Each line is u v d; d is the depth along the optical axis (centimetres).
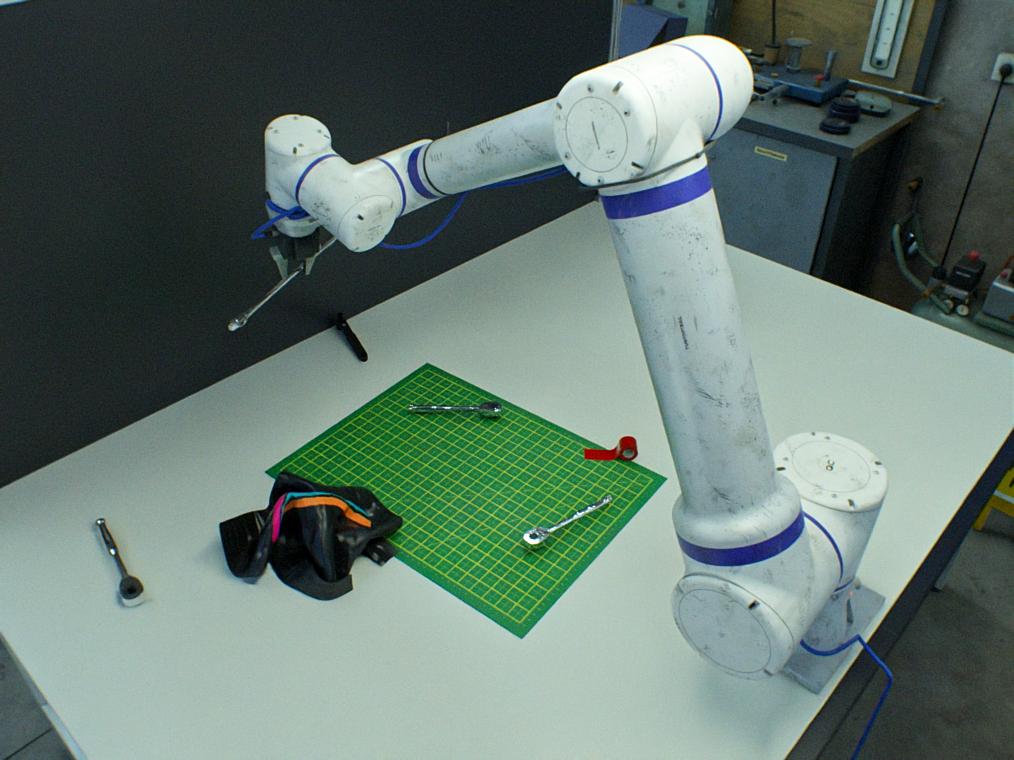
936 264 286.9
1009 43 272.5
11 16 122.3
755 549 97.1
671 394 94.6
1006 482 239.7
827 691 120.7
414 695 119.4
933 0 279.6
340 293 194.7
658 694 120.1
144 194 149.5
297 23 157.9
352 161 181.4
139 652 124.2
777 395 178.1
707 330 90.2
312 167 126.9
